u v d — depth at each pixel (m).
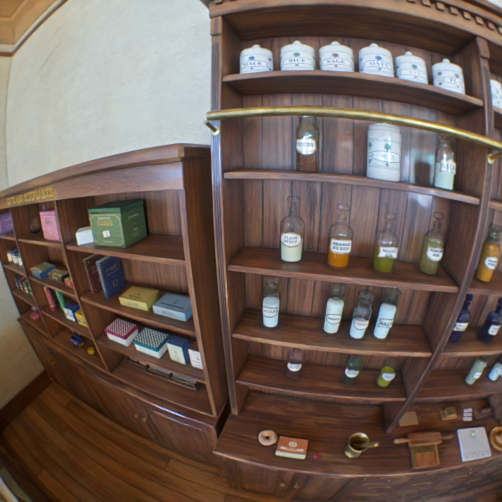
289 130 0.737
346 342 0.800
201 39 0.694
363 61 0.488
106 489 1.033
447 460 0.612
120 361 1.336
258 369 1.034
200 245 0.786
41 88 0.960
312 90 0.635
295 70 0.508
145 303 0.957
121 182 0.696
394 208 0.729
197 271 0.782
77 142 1.023
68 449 1.254
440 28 0.323
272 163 0.795
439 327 0.671
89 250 0.884
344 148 0.710
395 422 0.829
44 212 0.975
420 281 0.633
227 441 0.925
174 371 1.003
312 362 1.052
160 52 0.748
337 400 1.110
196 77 0.766
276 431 0.978
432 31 0.355
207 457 1.270
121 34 0.735
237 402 1.040
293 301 0.962
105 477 1.133
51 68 0.887
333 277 0.690
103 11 0.684
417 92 0.461
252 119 0.754
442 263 0.718
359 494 0.853
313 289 0.920
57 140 1.061
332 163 0.740
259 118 0.747
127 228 0.867
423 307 0.812
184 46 0.719
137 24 0.702
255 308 1.024
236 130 0.721
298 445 0.854
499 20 0.179
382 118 0.424
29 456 1.004
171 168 0.633
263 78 0.547
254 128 0.765
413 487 0.735
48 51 0.841
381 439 0.847
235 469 0.975
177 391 1.181
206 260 0.839
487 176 0.433
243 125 0.770
